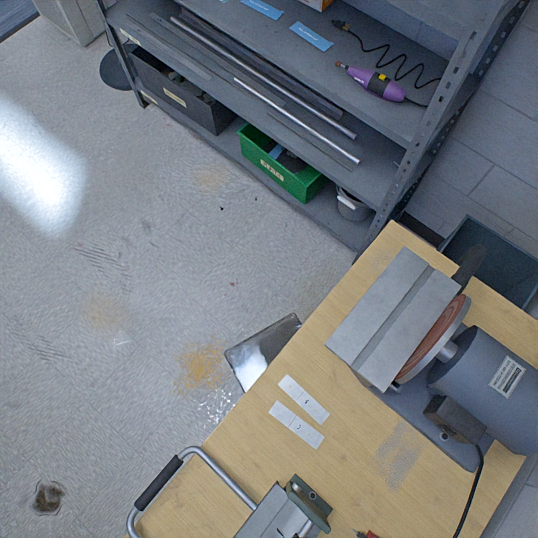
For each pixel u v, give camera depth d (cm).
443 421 66.2
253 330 173.0
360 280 90.6
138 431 159.4
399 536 73.6
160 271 182.7
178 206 194.1
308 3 118.4
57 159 203.9
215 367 167.7
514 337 85.9
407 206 177.3
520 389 61.3
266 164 173.3
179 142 206.9
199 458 78.3
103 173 200.8
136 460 155.8
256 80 153.5
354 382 83.0
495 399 62.0
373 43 113.8
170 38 161.3
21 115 213.7
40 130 210.2
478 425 65.1
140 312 176.1
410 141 102.3
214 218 191.7
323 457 78.2
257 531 68.0
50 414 161.9
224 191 196.8
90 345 171.3
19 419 161.3
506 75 105.9
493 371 62.3
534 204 130.6
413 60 111.5
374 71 104.7
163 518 74.8
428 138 96.6
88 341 171.9
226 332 172.8
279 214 192.2
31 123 211.8
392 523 74.3
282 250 185.7
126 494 151.8
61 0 203.2
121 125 210.9
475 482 73.6
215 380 165.9
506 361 62.7
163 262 184.2
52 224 191.3
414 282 75.6
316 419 80.5
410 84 108.6
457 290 75.0
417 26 112.3
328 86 108.6
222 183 198.3
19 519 149.2
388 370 70.1
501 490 76.0
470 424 65.1
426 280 76.4
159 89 189.3
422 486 76.3
